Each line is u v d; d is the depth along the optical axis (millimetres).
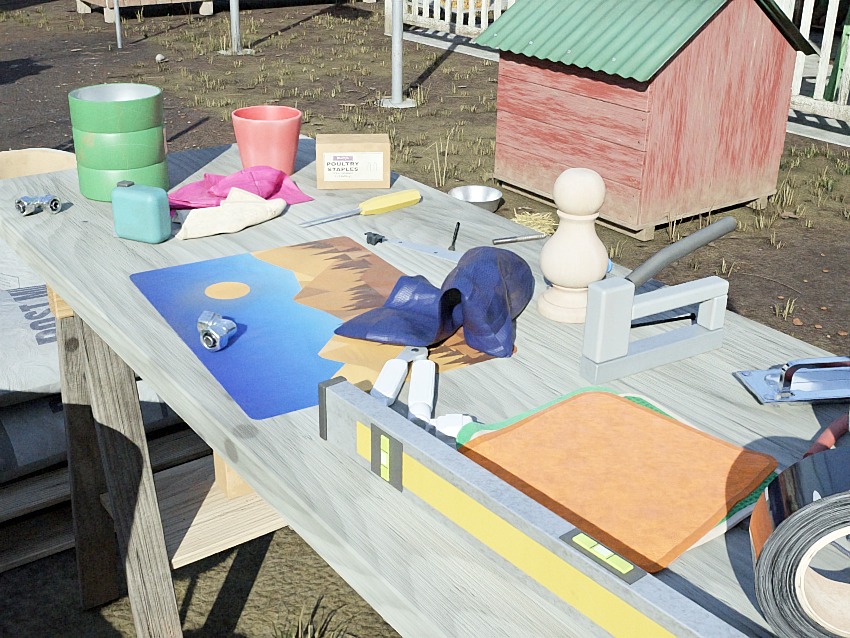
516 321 1097
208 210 1359
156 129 1449
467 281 977
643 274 952
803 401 917
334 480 810
